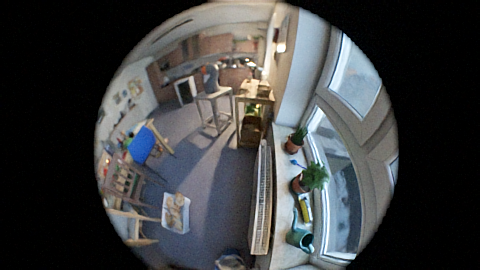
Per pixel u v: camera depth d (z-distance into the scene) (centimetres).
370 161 10.1
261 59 184.3
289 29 18.1
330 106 32.9
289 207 40.5
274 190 59.1
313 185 28.8
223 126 167.3
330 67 20.8
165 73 179.0
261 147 74.1
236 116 93.7
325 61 23.0
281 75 56.2
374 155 8.4
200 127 165.1
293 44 24.0
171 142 141.4
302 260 18.5
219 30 93.5
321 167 30.1
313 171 30.3
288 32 21.5
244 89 87.8
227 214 86.9
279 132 72.7
